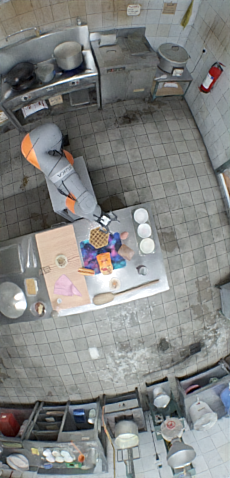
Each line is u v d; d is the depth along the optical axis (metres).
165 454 1.441
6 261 1.582
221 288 2.200
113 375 2.319
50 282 1.572
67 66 1.630
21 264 1.582
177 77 2.017
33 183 2.448
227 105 1.703
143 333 2.352
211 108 2.011
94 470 1.376
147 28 1.608
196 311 2.364
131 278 1.577
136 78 1.948
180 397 2.149
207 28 1.364
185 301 2.372
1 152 2.475
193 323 2.356
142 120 2.494
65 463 1.418
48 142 0.783
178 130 2.488
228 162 2.060
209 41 1.451
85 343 2.345
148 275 1.578
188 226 2.420
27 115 2.285
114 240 1.589
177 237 2.413
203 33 1.462
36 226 2.420
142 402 2.291
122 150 2.469
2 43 1.365
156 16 1.435
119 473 1.312
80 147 2.472
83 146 2.473
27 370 2.317
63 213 1.787
